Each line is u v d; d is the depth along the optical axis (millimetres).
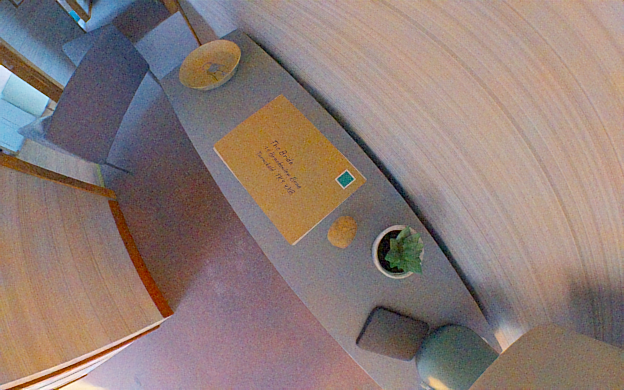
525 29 73
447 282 336
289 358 1017
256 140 385
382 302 334
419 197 354
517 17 72
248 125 392
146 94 1360
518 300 227
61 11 989
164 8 1620
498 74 116
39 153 1338
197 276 1110
